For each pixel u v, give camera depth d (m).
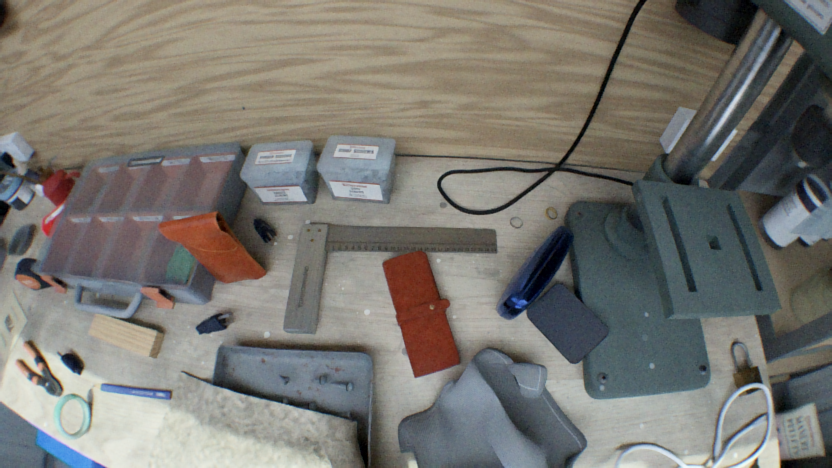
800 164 0.189
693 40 0.366
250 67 0.468
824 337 0.333
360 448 0.387
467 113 0.537
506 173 0.605
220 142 0.609
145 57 0.432
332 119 0.561
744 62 0.227
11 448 0.766
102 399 0.399
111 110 0.520
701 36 0.358
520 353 0.448
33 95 0.452
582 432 0.390
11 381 0.387
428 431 0.371
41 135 0.555
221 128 0.577
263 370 0.435
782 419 0.915
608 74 0.424
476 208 0.568
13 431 0.806
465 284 0.501
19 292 0.486
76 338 0.446
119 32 0.384
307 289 0.480
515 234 0.542
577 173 0.596
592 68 0.440
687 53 0.386
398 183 0.597
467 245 0.529
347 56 0.456
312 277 0.490
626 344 0.419
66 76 0.433
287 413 0.395
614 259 0.485
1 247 0.549
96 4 0.333
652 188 0.348
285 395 0.419
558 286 0.472
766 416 0.359
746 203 0.593
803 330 0.379
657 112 0.485
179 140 0.602
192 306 0.485
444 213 0.564
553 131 0.552
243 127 0.577
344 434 0.362
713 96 0.276
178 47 0.425
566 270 0.509
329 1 0.383
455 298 0.491
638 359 0.408
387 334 0.466
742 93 0.245
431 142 0.597
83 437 0.363
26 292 0.487
